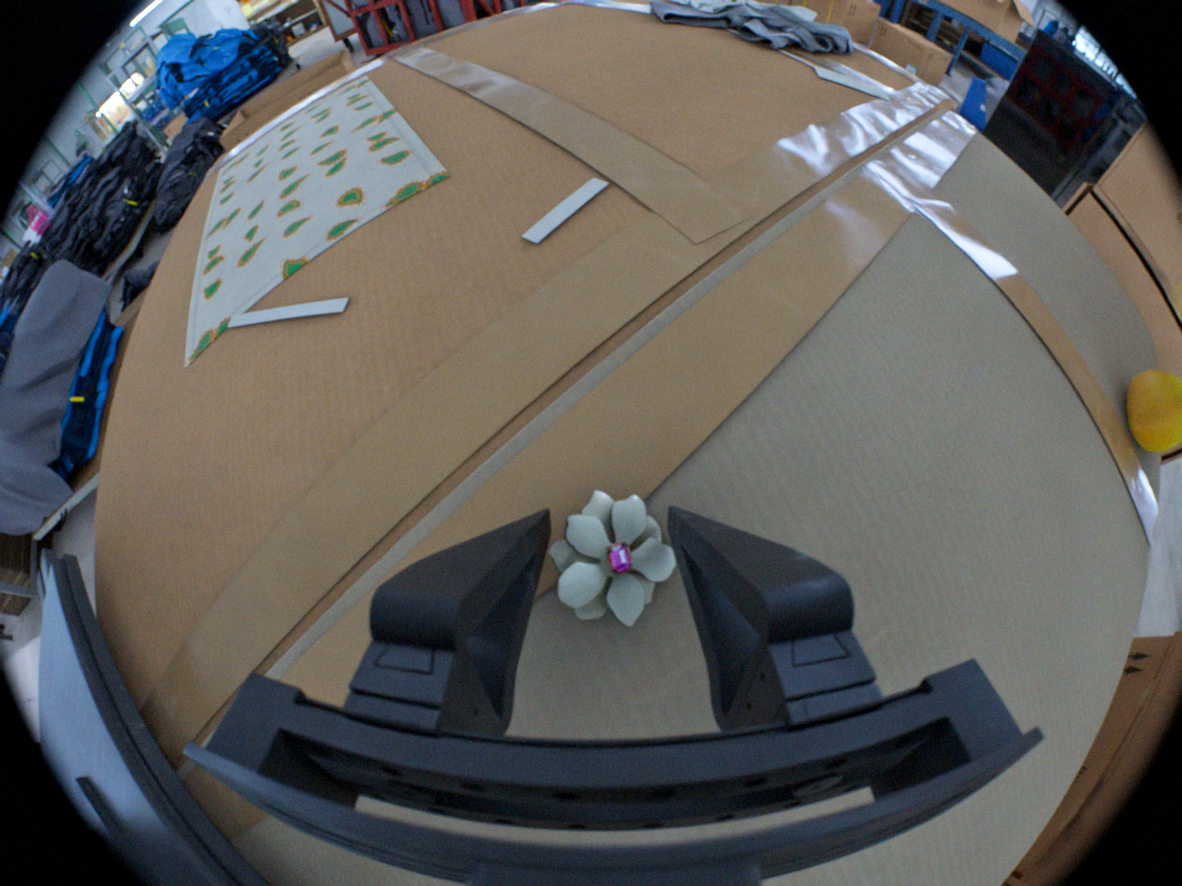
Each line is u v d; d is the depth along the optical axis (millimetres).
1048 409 153
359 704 54
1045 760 87
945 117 275
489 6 1201
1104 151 401
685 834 108
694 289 183
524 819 56
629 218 209
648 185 217
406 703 56
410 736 51
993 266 188
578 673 133
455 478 164
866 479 150
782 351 169
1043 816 71
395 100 305
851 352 169
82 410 624
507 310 191
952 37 1854
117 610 143
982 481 144
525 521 125
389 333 192
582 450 160
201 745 115
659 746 53
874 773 55
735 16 334
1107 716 215
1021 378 161
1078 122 419
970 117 1308
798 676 58
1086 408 151
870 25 1560
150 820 57
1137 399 128
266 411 182
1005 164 250
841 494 148
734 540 99
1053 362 164
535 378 176
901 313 176
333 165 265
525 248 204
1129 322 176
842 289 181
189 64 1123
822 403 162
